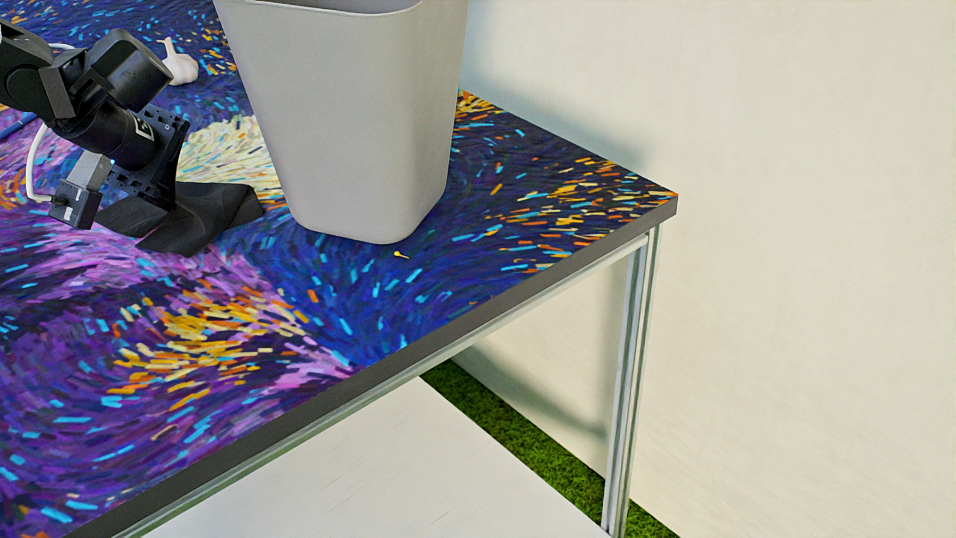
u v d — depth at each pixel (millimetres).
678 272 1476
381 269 1005
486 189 1144
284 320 934
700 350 1511
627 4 1329
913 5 1013
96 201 934
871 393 1275
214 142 1260
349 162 951
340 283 985
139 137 947
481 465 1634
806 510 1471
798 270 1286
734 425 1521
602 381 1761
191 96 1385
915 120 1065
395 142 926
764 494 1534
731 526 1637
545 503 1562
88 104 882
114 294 976
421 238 1055
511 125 1288
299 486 1601
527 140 1250
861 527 1394
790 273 1300
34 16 1683
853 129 1131
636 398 1329
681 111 1333
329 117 919
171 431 808
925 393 1207
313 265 1014
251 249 1042
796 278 1295
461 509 1554
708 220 1379
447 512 1549
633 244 1127
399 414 1743
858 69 1094
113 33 883
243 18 874
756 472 1527
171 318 940
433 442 1682
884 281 1186
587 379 1798
